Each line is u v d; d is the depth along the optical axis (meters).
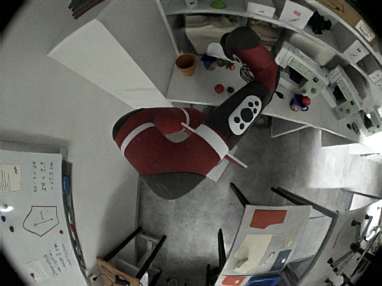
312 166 1.261
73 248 0.469
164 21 0.553
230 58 0.396
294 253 1.117
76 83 0.539
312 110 0.686
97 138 0.820
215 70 0.831
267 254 0.632
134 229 1.485
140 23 0.391
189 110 0.578
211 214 1.435
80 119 0.638
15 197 0.175
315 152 1.269
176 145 0.266
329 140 1.084
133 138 0.243
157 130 0.279
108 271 0.650
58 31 0.265
